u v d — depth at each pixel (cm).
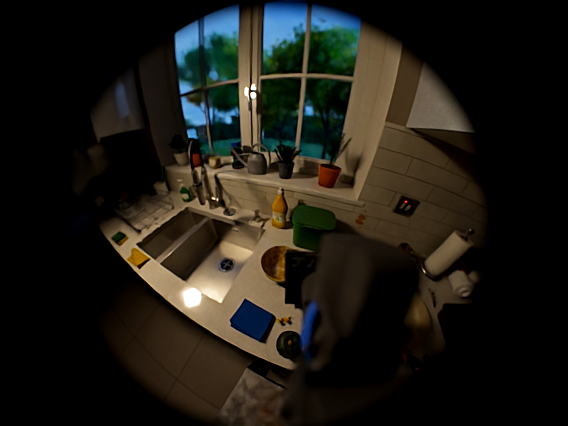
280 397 24.0
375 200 51.2
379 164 42.8
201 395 55.1
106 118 44.9
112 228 60.6
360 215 57.8
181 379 60.6
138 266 44.3
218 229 85.1
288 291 20.9
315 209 56.2
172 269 59.1
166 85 64.9
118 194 84.5
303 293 15.3
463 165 27.9
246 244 83.0
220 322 34.1
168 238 73.4
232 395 23.6
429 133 26.8
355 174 64.7
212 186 80.7
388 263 5.1
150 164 92.0
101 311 79.5
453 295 35.2
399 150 37.1
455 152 27.5
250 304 38.3
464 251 31.4
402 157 37.8
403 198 44.9
